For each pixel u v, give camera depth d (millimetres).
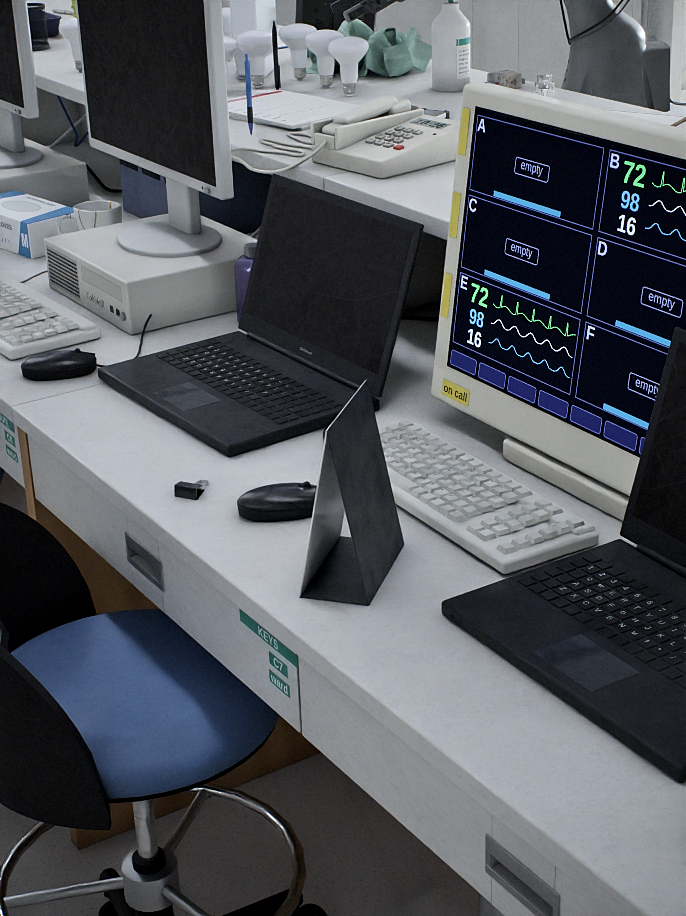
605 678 1541
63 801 1843
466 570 1791
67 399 2310
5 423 2373
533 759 1453
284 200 2411
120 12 2598
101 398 2309
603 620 1640
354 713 1632
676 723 1467
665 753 1425
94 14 2683
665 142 1749
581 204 1874
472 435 2140
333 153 2495
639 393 1830
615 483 1886
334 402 2212
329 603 1732
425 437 2063
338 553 1834
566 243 1905
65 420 2237
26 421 2252
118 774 1842
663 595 1684
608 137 1824
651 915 1256
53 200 3253
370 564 1738
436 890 2495
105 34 2667
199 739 1880
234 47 3032
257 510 1913
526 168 1950
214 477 2044
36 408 2282
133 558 2064
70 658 2031
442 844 1543
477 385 2088
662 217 1765
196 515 1943
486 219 2028
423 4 5583
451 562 1809
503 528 1824
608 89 3574
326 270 2323
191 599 1929
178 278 2566
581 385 1913
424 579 1774
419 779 1549
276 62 3035
